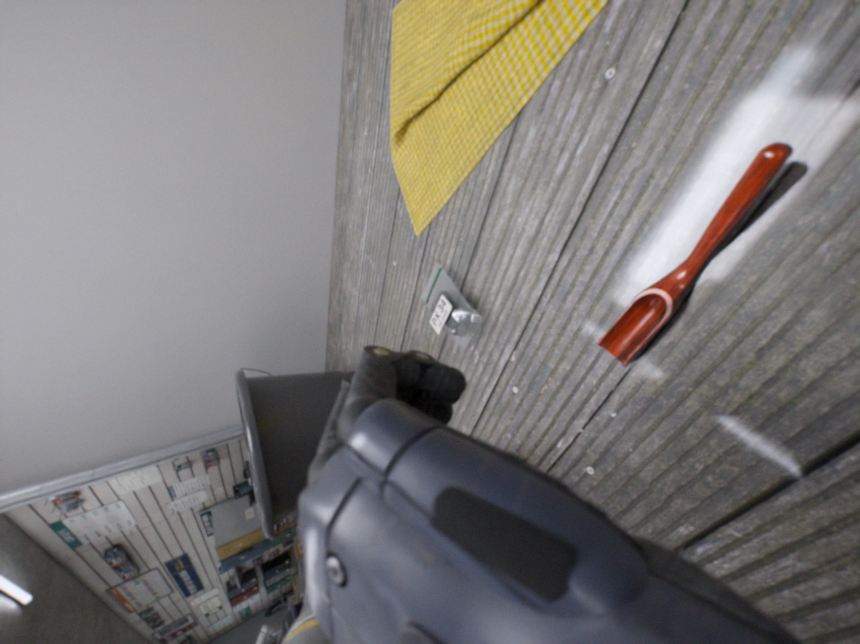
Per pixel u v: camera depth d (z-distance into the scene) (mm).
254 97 523
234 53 482
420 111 399
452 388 125
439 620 55
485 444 68
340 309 774
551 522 54
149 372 694
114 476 766
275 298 753
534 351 310
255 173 586
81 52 408
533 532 53
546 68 256
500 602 53
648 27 199
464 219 364
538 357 307
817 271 158
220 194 575
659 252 212
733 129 175
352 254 658
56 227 488
